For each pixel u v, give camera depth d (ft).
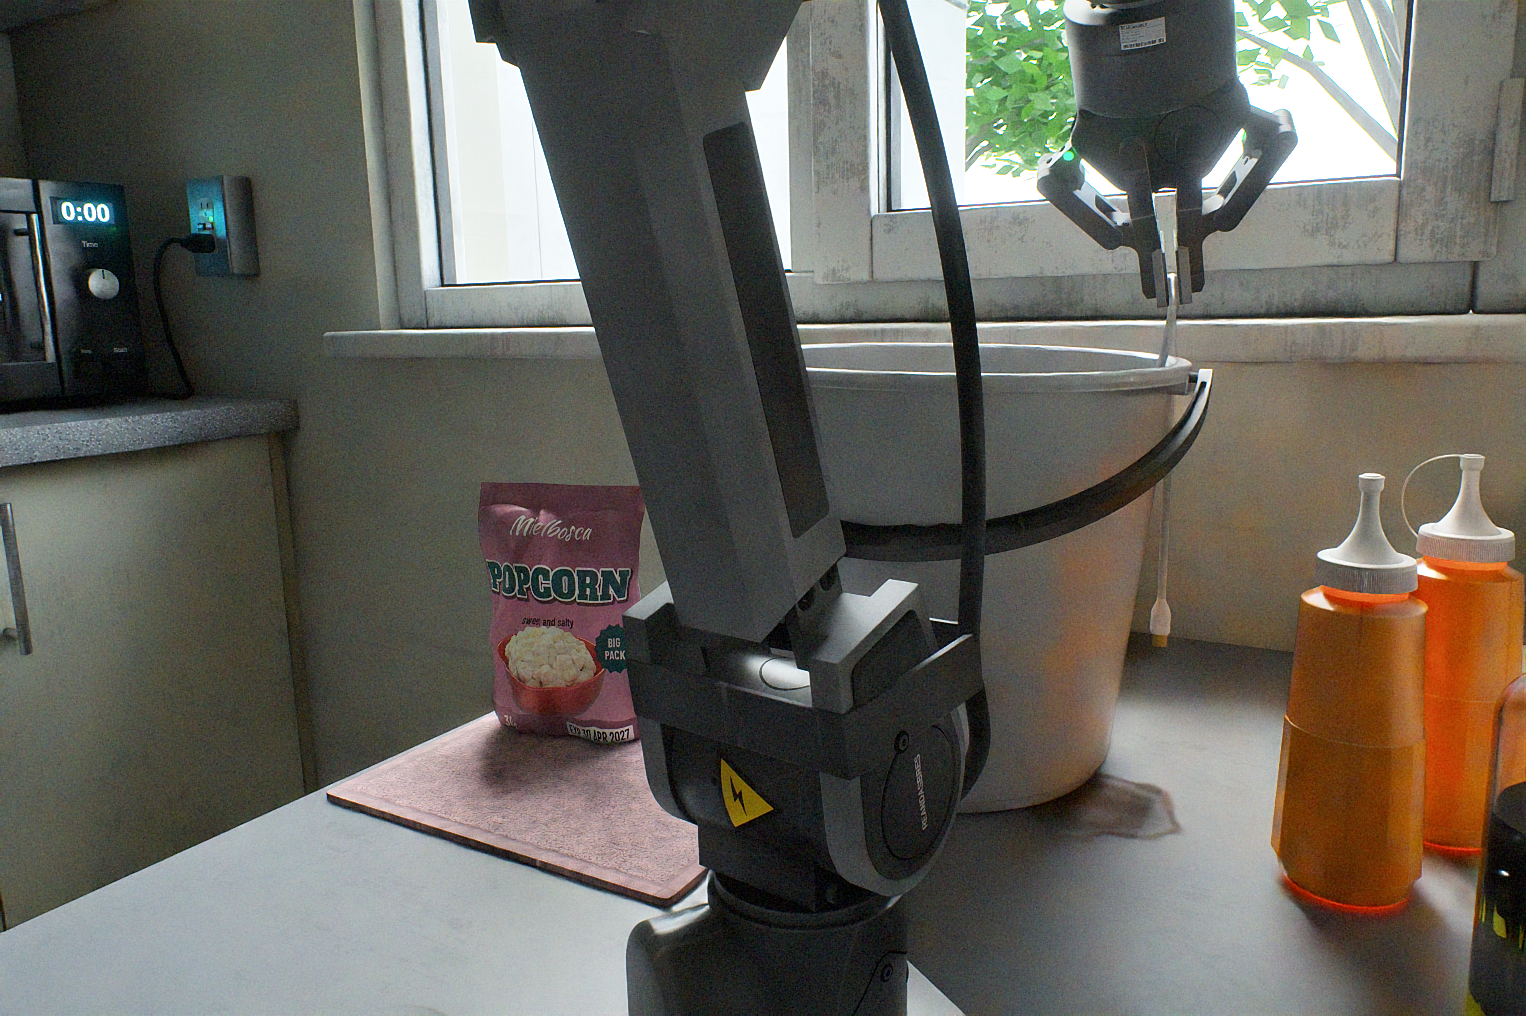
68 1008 1.502
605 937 1.637
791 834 1.038
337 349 4.327
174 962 1.603
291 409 4.815
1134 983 1.495
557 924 1.675
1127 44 1.623
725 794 1.079
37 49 5.486
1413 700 1.598
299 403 4.858
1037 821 1.962
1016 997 1.472
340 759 5.125
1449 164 2.543
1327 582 1.634
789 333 0.927
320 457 4.842
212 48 4.775
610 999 1.491
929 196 0.921
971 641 1.061
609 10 0.773
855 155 3.309
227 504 4.730
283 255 4.751
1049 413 1.779
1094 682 2.002
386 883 1.809
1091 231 1.931
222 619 4.746
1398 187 2.608
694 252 0.844
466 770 2.210
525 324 4.206
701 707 1.056
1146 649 2.889
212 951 1.628
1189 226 1.886
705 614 1.012
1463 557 1.759
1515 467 2.558
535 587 2.300
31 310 4.511
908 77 0.882
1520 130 2.522
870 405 1.804
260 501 4.862
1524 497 2.558
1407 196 2.596
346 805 2.096
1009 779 1.966
